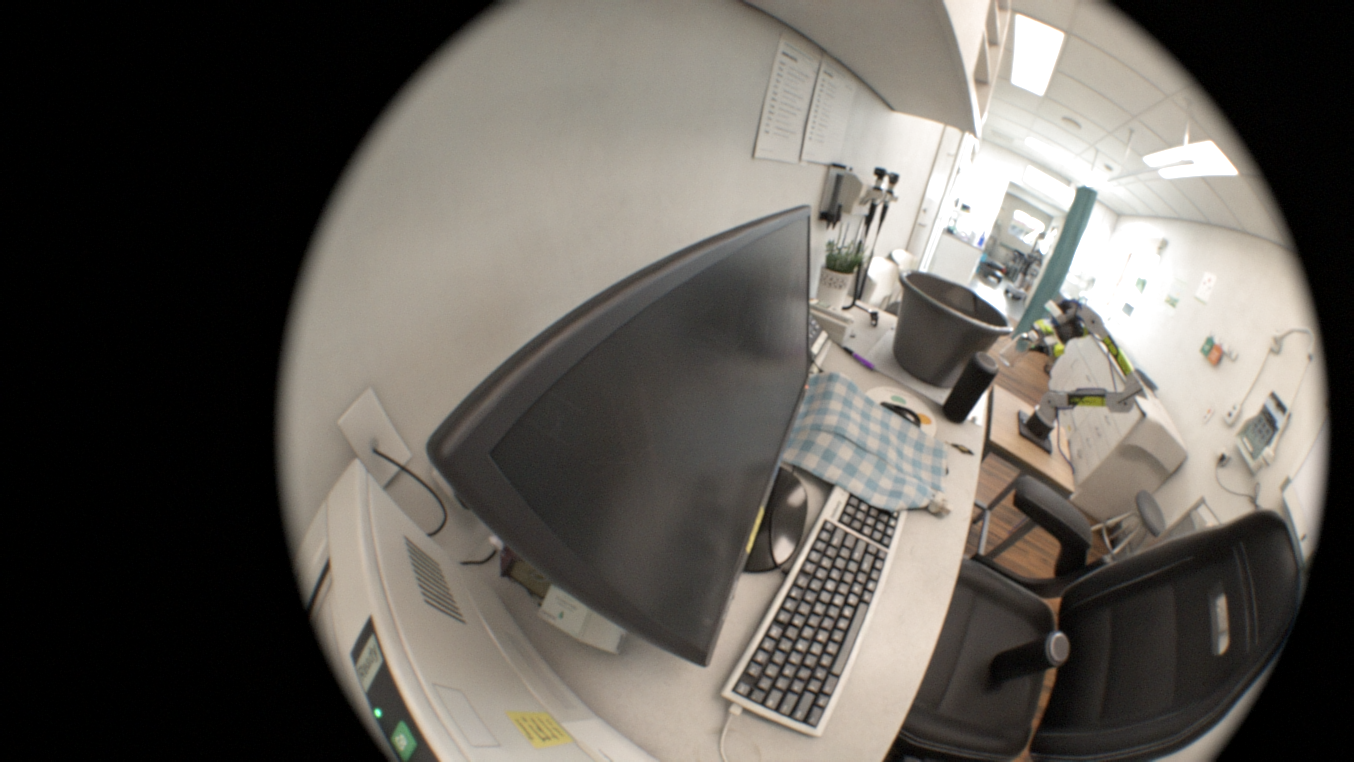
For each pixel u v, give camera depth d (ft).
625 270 1.365
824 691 1.038
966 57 0.763
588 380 0.358
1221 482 2.092
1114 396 2.045
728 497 0.948
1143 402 3.900
